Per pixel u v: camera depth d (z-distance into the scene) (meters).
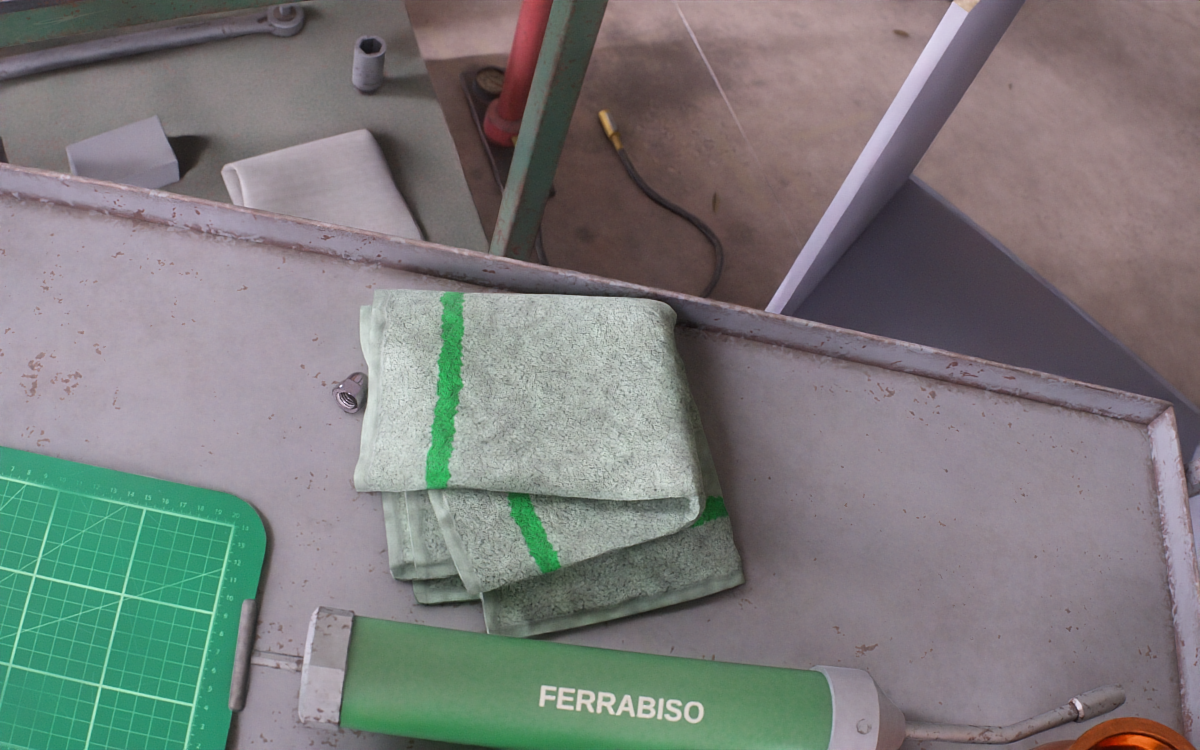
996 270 1.621
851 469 0.726
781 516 0.699
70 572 0.582
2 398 0.621
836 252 1.436
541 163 1.181
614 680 0.567
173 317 0.671
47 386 0.632
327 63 1.521
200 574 0.600
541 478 0.634
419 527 0.632
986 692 0.671
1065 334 1.594
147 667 0.569
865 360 0.763
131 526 0.603
